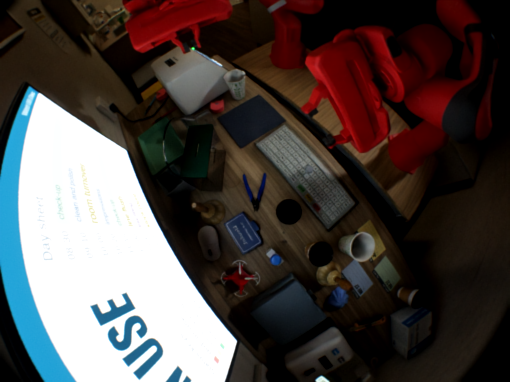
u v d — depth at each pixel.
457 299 0.253
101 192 0.206
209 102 0.666
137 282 0.168
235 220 0.520
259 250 0.506
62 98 0.299
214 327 0.226
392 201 0.495
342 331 0.396
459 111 0.104
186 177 0.414
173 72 0.472
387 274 0.418
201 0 0.198
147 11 0.189
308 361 0.291
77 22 0.414
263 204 0.539
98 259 0.137
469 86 0.080
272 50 0.656
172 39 0.234
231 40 1.865
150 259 0.222
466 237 0.404
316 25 1.245
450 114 0.123
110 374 0.058
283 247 0.499
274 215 0.526
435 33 0.088
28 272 0.057
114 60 1.002
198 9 0.206
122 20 0.982
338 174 0.528
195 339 0.172
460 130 0.116
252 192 0.552
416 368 0.181
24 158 0.092
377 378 0.264
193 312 0.216
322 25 1.269
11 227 0.058
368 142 0.249
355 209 0.493
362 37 0.150
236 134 0.607
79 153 0.194
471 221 0.420
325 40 1.511
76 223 0.135
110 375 0.058
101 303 0.106
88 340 0.068
